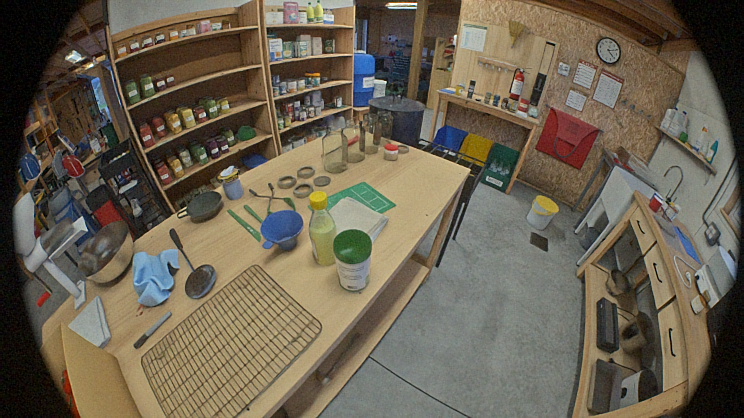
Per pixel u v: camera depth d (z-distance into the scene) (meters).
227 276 0.507
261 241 0.605
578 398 0.731
